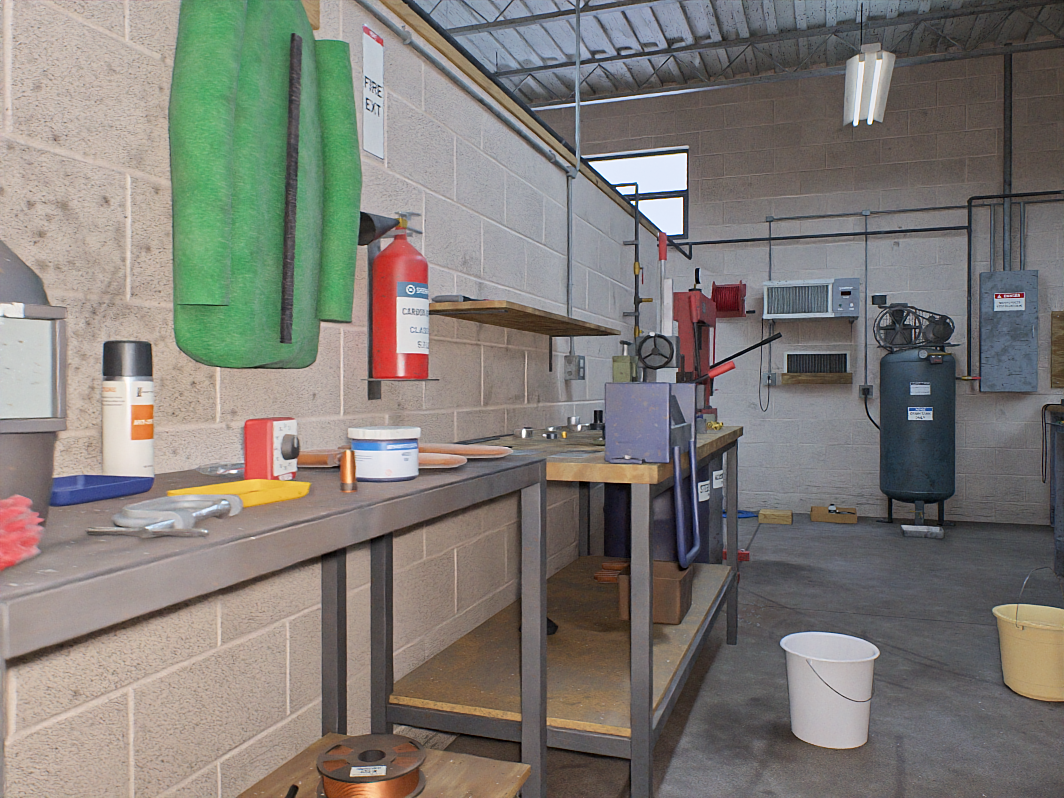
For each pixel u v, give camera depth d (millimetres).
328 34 1838
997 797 2113
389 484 1205
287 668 1707
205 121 1261
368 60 1994
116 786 1295
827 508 6719
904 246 6572
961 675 3004
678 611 2523
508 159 2867
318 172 1629
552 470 1776
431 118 2320
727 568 3315
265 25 1432
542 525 1639
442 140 2380
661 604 2538
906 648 3313
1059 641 2716
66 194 1208
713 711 2673
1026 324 6183
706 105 7080
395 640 2129
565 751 2381
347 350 1913
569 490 3547
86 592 633
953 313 6459
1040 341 6265
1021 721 2591
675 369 7190
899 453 6039
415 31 2229
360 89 1963
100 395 1266
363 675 1982
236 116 1376
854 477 6710
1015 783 2187
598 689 1992
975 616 3773
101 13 1266
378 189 2043
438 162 2356
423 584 2275
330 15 1846
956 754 2359
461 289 2505
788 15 5894
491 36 6170
